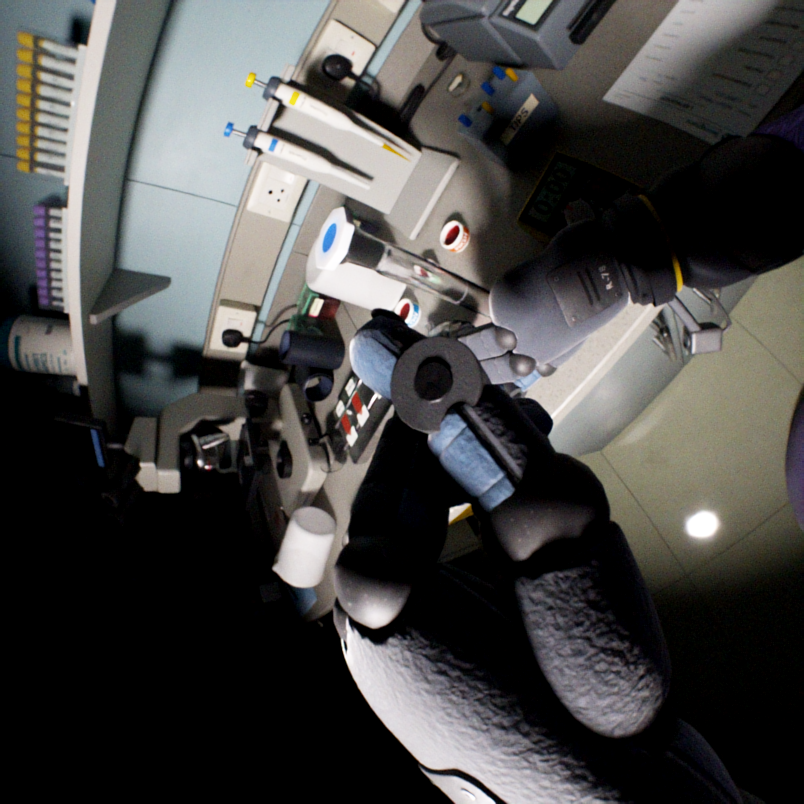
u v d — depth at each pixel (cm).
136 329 59.7
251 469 51.8
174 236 51.2
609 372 38.0
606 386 41.7
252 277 61.7
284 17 31.4
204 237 54.6
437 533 5.2
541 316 16.6
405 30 38.4
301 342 50.3
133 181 39.8
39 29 16.3
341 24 32.9
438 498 5.8
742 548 56.2
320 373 54.9
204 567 167.8
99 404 50.7
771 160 7.0
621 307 16.1
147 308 58.1
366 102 47.3
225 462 107.6
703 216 11.0
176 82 32.0
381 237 49.7
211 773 183.1
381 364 6.2
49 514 79.4
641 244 12.2
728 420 64.1
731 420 63.4
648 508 80.4
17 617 117.1
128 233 45.5
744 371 60.9
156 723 192.1
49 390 54.9
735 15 10.2
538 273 16.0
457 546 111.8
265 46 34.0
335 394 57.4
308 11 32.0
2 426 51.0
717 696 49.6
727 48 11.5
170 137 38.1
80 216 26.2
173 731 195.6
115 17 14.5
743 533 56.8
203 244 55.5
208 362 70.9
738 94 12.0
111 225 39.6
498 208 31.8
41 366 36.9
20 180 27.4
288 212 52.2
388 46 41.1
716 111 13.6
